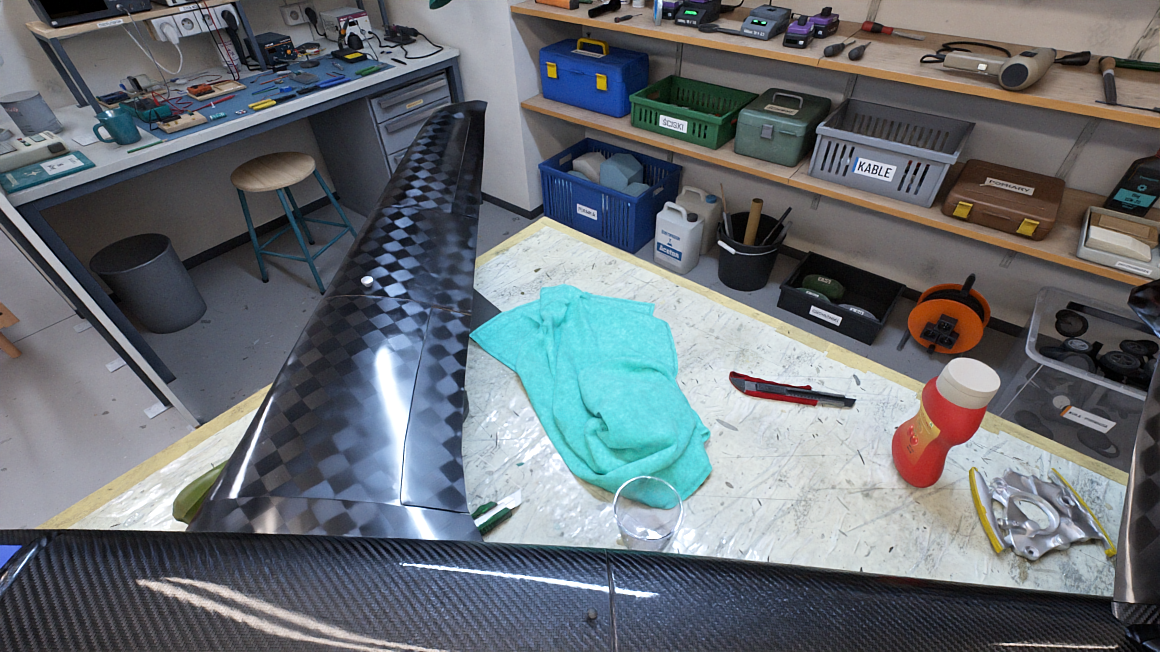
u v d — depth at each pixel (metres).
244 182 2.083
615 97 2.145
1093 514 0.642
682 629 0.432
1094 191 1.683
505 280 1.027
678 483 0.685
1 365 2.077
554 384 0.809
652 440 0.681
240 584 0.421
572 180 2.493
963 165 1.830
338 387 0.636
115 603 0.402
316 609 0.414
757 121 1.818
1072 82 1.351
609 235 2.557
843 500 0.676
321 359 0.665
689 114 1.938
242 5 2.271
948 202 1.573
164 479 0.721
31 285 2.455
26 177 1.515
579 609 0.435
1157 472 0.499
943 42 1.621
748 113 1.827
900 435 0.692
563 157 2.778
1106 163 1.629
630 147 2.708
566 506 0.679
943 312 1.870
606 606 0.439
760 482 0.698
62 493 1.658
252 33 2.120
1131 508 0.494
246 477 0.549
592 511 0.673
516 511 0.675
